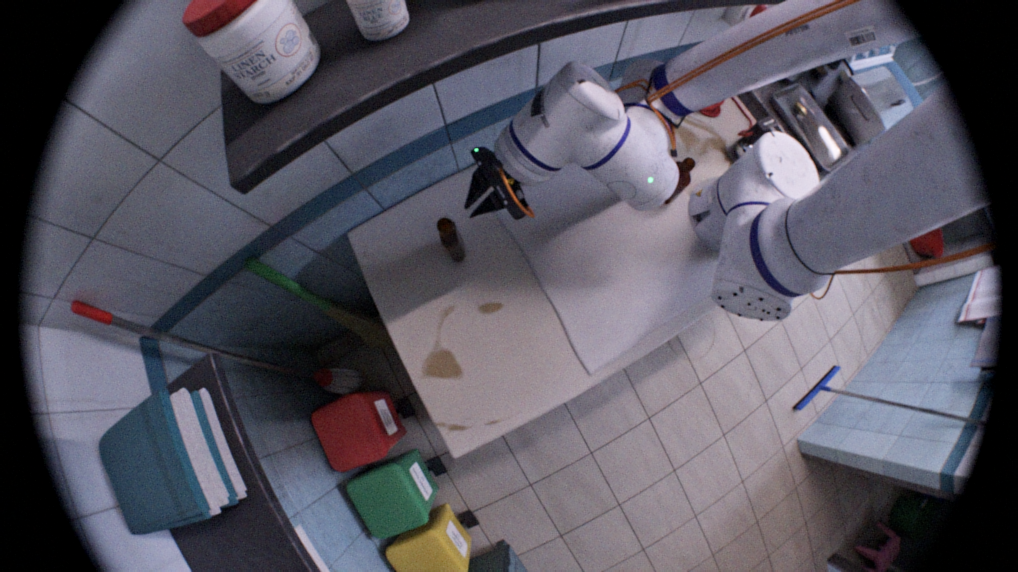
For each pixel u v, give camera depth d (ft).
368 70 0.849
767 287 1.537
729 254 1.787
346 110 0.840
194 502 1.086
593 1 0.884
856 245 0.939
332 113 0.829
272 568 1.372
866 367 4.733
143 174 1.004
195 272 1.850
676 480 4.715
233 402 1.575
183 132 1.011
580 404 4.929
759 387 4.888
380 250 2.574
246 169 0.812
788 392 4.855
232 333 2.936
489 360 2.446
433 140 2.166
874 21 0.486
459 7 0.884
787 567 4.315
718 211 2.252
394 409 4.748
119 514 1.069
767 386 4.885
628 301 2.487
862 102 2.105
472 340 2.467
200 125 1.050
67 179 0.663
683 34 2.058
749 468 4.691
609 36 1.856
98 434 1.195
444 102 1.869
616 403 4.919
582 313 2.479
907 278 5.095
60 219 0.741
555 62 1.937
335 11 0.906
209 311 2.348
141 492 1.079
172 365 2.205
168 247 1.487
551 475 4.783
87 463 1.011
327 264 2.920
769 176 1.682
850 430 3.784
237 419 1.542
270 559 1.381
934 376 2.893
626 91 1.535
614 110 1.236
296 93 0.847
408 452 4.546
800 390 4.851
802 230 1.194
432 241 2.576
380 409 4.235
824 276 1.324
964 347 2.587
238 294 2.435
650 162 1.432
